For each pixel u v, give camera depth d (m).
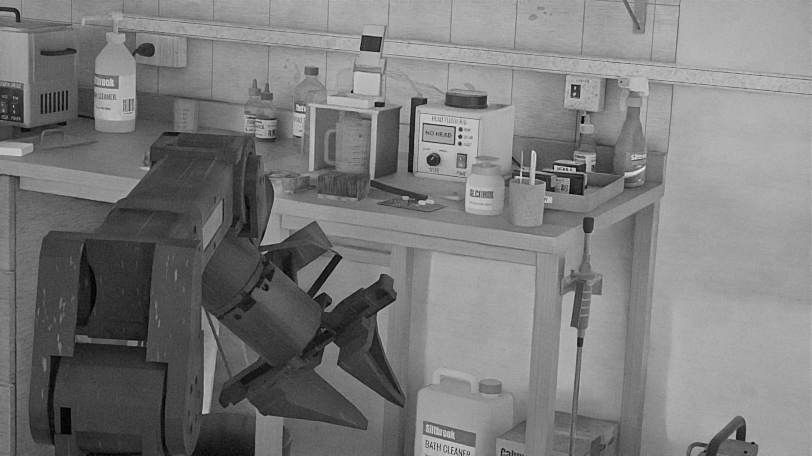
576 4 3.328
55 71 3.588
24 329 3.337
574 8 3.332
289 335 1.152
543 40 3.373
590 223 2.774
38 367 0.869
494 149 3.172
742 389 3.325
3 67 3.529
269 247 1.185
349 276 3.680
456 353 3.595
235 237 1.079
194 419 0.896
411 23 3.496
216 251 1.123
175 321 0.865
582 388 3.478
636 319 3.345
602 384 3.457
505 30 3.405
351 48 3.541
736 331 3.309
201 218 0.953
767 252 3.253
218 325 3.510
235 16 3.683
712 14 3.219
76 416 0.866
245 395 1.221
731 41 3.212
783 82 3.148
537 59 3.359
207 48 3.730
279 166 3.241
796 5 3.145
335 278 3.697
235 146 1.074
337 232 2.960
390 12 3.513
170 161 1.053
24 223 3.291
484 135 3.115
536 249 2.752
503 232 2.773
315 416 1.203
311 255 1.213
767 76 3.160
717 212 3.283
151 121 3.803
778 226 3.234
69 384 0.867
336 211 2.908
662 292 3.363
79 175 3.141
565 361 3.485
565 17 3.343
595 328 3.442
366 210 2.886
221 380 3.678
